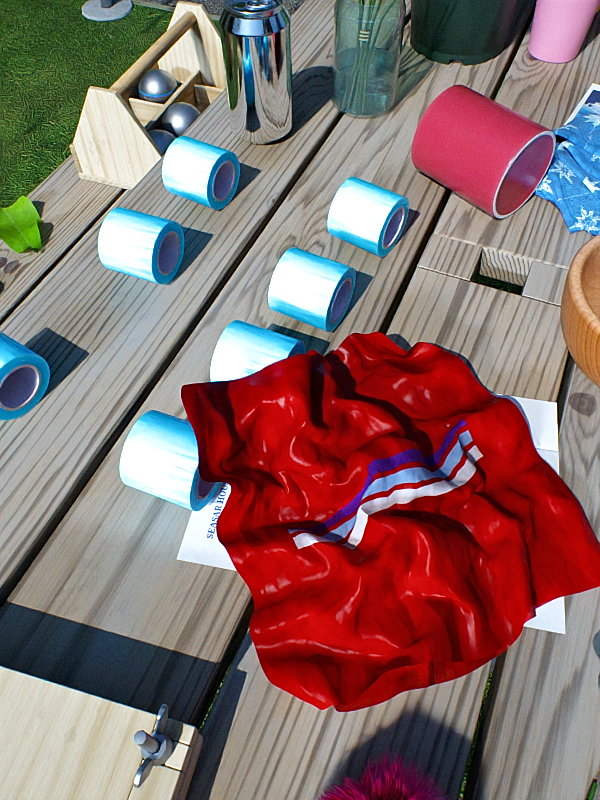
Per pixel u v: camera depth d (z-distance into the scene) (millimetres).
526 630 372
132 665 364
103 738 306
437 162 566
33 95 2051
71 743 304
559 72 727
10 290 931
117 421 461
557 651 365
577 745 338
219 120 680
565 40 714
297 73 734
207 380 480
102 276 546
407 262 552
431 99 698
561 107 686
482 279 1546
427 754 336
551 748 337
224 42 578
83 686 358
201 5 1075
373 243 527
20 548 405
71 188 1067
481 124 535
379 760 320
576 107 684
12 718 311
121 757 301
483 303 522
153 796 292
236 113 627
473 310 518
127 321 516
